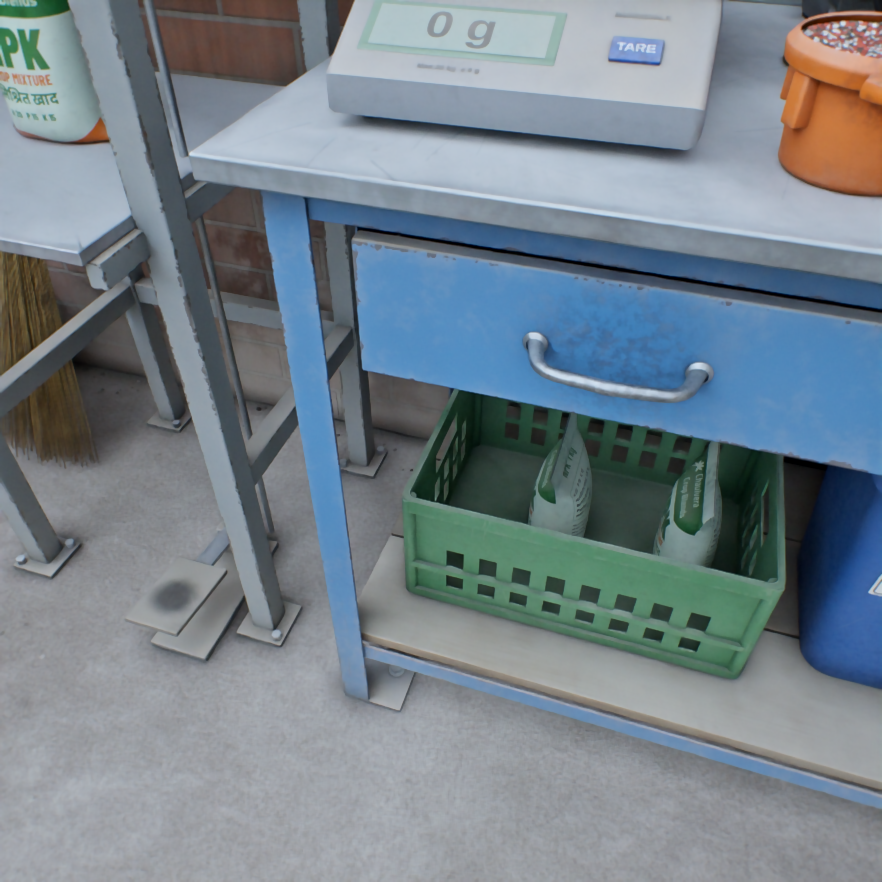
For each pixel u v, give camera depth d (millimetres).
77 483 1466
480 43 547
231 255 1400
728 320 535
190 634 1202
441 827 999
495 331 604
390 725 1103
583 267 557
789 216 475
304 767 1057
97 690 1142
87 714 1114
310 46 977
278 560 1328
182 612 1112
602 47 534
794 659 995
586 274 550
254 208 1315
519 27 549
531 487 1219
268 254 1372
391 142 562
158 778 1045
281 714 1115
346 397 1380
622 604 1052
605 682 970
